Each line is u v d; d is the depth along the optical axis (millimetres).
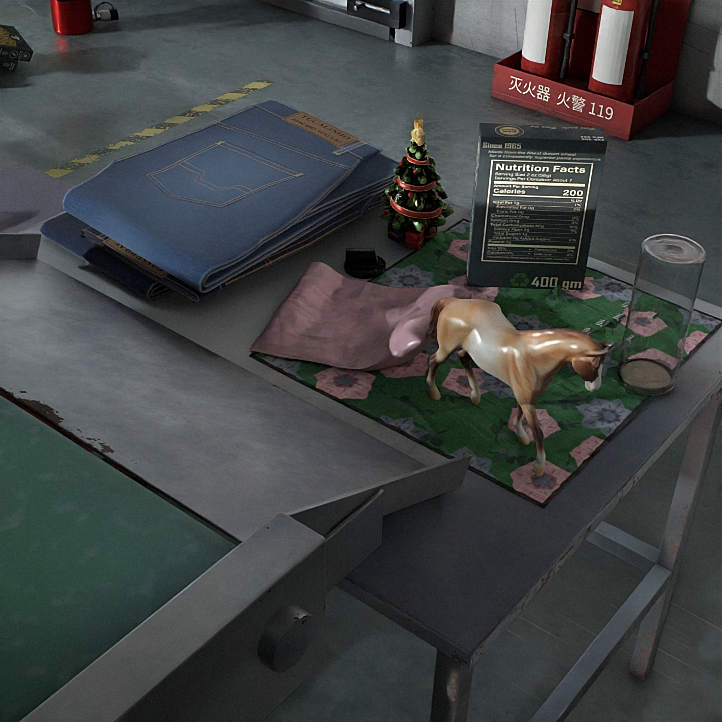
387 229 1428
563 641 1665
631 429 1121
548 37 3109
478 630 912
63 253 1362
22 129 3006
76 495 810
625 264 2527
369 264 1341
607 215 2707
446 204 1393
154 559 762
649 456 1089
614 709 1571
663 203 2762
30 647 700
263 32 3621
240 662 730
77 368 1034
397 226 1363
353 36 3613
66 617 720
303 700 1570
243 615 709
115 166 1410
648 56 3009
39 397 947
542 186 1243
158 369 1090
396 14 3481
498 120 3126
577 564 1789
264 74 3346
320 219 1363
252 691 759
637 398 1158
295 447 1002
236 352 1208
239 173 1408
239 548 748
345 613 1697
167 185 1379
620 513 1885
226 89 3251
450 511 1021
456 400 1150
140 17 3702
